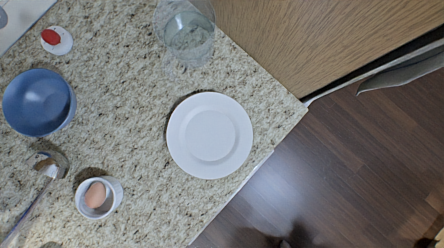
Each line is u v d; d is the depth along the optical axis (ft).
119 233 1.819
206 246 4.725
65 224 1.823
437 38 0.765
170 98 1.888
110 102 1.885
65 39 1.844
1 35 1.803
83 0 1.940
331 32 1.010
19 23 1.840
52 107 1.862
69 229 1.821
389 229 4.752
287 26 1.214
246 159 1.858
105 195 1.754
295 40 1.263
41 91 1.835
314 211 4.772
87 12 1.934
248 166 1.854
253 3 1.276
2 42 1.845
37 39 1.918
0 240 1.815
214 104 1.834
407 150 4.855
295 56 1.397
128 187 1.842
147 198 1.837
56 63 1.905
